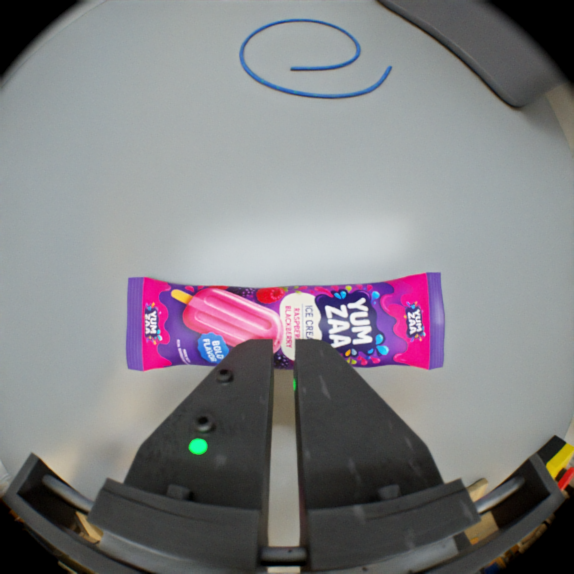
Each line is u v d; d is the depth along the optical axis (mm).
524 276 141
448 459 151
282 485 151
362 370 145
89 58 127
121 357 146
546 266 140
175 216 140
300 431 57
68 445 154
